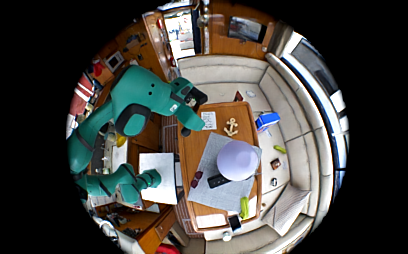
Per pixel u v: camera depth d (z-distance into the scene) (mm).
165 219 830
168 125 1657
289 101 673
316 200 284
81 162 67
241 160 305
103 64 344
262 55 729
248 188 506
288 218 373
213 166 555
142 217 669
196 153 581
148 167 703
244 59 758
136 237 287
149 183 516
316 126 390
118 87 88
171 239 847
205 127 632
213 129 628
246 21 289
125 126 143
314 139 457
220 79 1067
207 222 439
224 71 936
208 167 553
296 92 540
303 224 247
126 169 351
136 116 150
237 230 381
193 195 491
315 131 413
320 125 349
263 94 1068
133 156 801
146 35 513
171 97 193
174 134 1605
